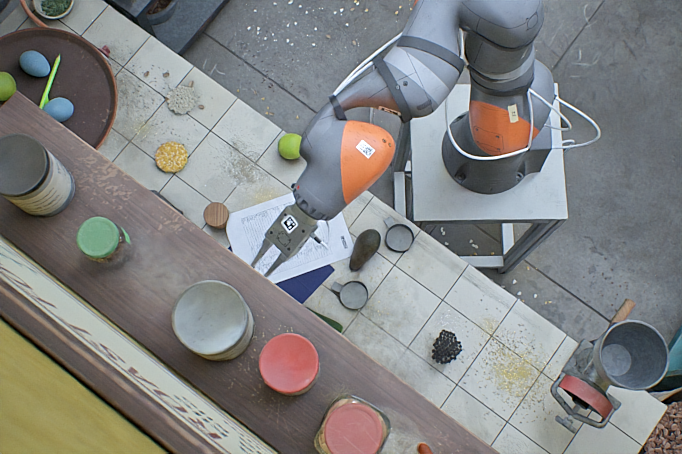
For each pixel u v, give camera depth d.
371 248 2.202
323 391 1.435
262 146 2.330
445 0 1.609
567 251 3.147
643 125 3.262
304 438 1.417
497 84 1.811
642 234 3.164
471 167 2.249
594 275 3.127
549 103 1.961
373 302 2.234
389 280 2.248
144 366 0.856
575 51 3.330
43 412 0.458
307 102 3.273
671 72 3.312
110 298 1.469
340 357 1.448
